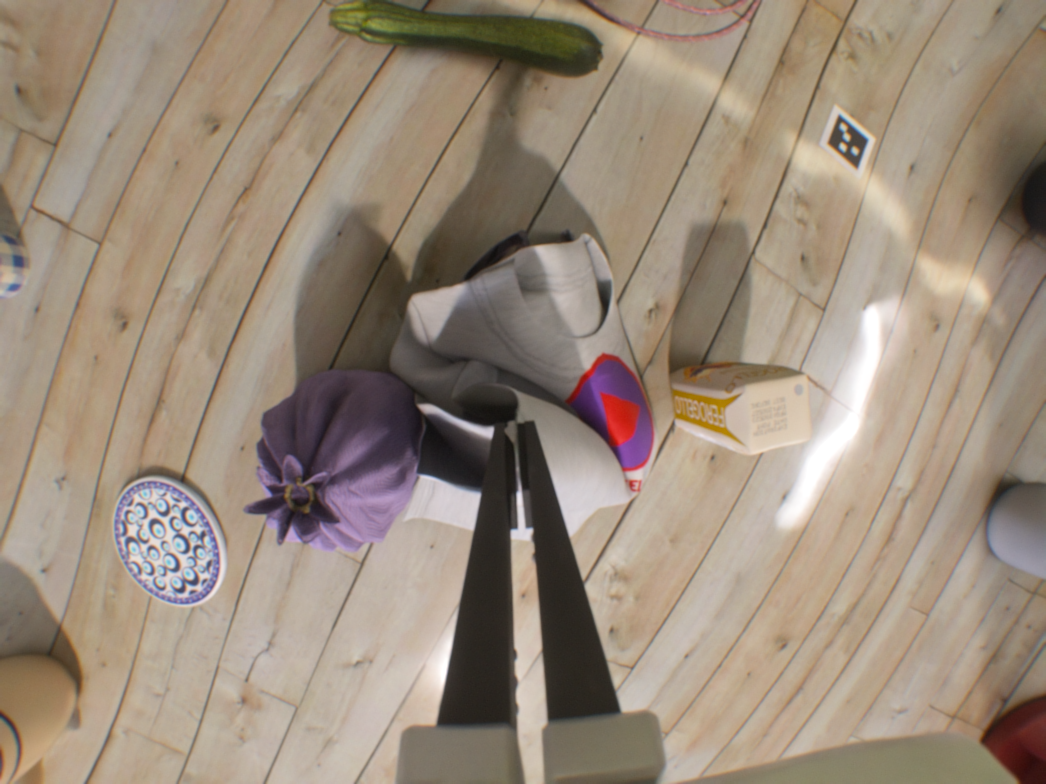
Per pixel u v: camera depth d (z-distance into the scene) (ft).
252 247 1.022
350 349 1.061
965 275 1.137
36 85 0.934
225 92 0.971
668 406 1.117
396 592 1.126
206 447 1.063
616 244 1.071
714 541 1.162
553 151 1.041
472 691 0.259
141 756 1.144
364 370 0.985
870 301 1.124
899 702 1.290
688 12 1.014
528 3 0.993
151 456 1.055
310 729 1.159
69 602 1.080
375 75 0.995
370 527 0.773
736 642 1.202
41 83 0.934
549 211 1.055
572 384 0.907
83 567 1.072
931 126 1.082
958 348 1.160
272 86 0.979
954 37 1.058
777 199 1.081
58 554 1.064
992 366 1.175
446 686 0.263
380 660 1.144
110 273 0.999
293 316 1.046
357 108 1.002
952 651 1.282
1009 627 1.287
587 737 0.220
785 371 0.806
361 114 1.004
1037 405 1.201
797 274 1.103
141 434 1.048
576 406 0.940
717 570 1.171
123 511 1.036
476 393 0.858
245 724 1.148
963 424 1.188
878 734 1.299
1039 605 1.284
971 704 1.312
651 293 1.087
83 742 1.128
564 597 0.317
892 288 1.125
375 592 1.124
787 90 1.050
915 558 1.225
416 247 1.047
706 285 1.093
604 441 0.929
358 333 1.059
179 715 1.135
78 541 1.064
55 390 1.018
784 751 1.274
